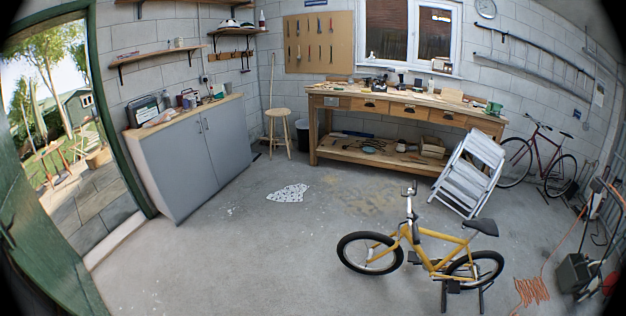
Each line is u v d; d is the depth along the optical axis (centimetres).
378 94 167.6
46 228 46.2
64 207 138.1
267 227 154.4
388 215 161.5
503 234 120.0
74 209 140.8
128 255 111.4
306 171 226.2
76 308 30.2
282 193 188.8
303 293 105.2
